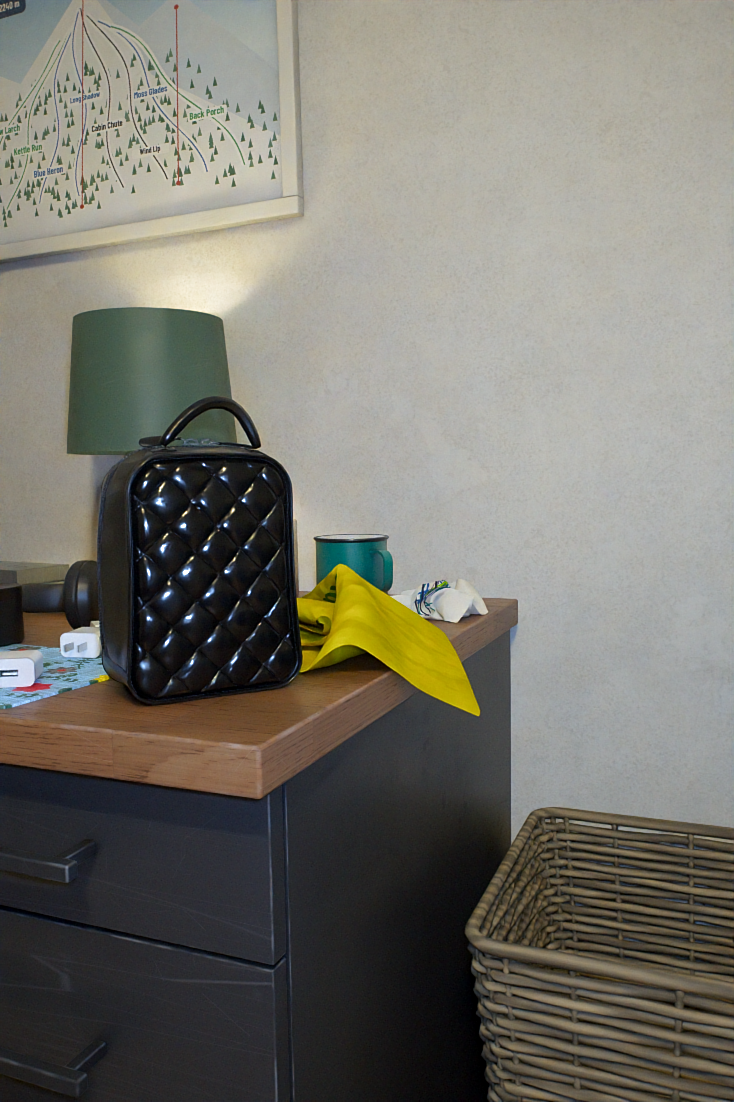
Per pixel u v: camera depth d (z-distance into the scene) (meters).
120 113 1.286
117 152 1.293
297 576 1.143
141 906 0.605
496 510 1.135
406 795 0.784
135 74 1.270
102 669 0.736
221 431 1.140
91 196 1.317
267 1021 0.573
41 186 1.351
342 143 1.172
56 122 1.330
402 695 0.741
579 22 1.046
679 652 1.063
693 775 1.069
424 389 1.158
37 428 1.411
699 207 1.013
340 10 1.158
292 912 0.587
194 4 1.225
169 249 1.289
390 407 1.178
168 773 0.549
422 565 1.180
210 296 1.269
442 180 1.125
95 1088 0.635
